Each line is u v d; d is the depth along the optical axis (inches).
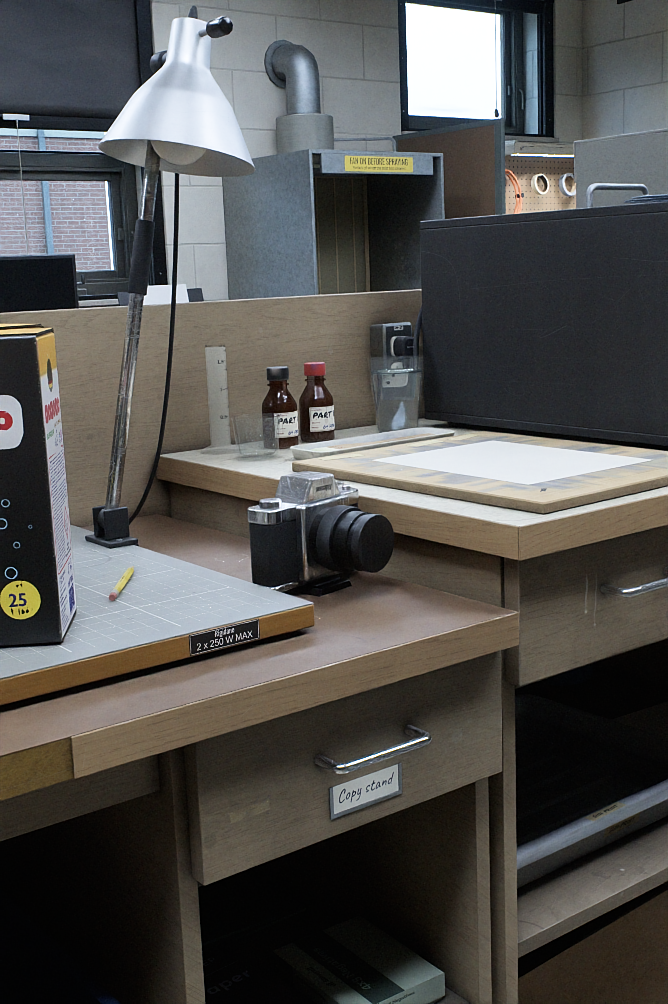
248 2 173.37
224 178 173.70
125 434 53.26
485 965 48.63
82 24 160.43
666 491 49.59
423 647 41.96
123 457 53.35
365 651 40.76
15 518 38.07
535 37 214.11
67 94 160.40
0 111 155.36
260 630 41.59
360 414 73.30
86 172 171.20
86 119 162.17
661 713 73.98
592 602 48.41
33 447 37.74
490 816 48.79
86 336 61.92
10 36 154.93
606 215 59.58
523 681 46.55
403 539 50.60
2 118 155.35
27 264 149.93
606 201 100.10
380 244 183.77
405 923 51.88
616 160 98.71
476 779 45.67
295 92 173.17
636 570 49.82
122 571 48.46
